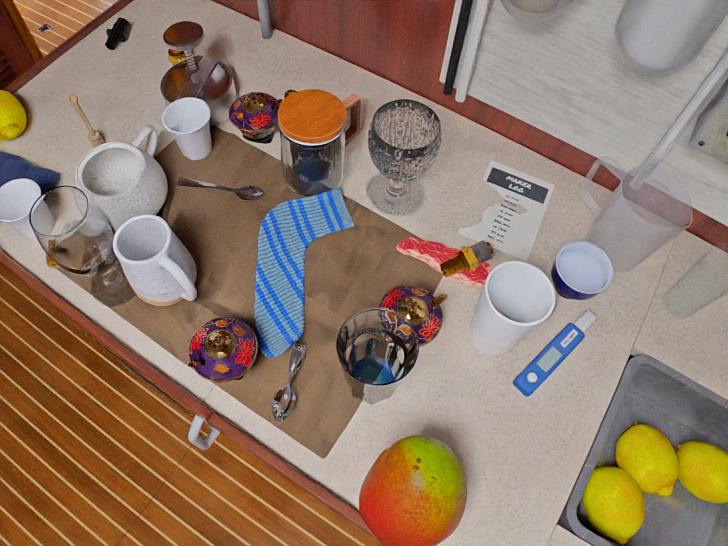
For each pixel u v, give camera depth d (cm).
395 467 51.4
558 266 68.6
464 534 59.2
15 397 152.9
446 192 80.9
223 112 84.7
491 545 58.7
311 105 71.0
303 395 66.0
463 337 70.2
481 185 81.7
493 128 86.7
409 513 50.1
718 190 69.1
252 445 61.6
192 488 143.5
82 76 90.5
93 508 139.9
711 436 73.4
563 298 73.3
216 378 61.2
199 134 76.9
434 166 83.1
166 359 67.7
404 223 78.1
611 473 65.9
